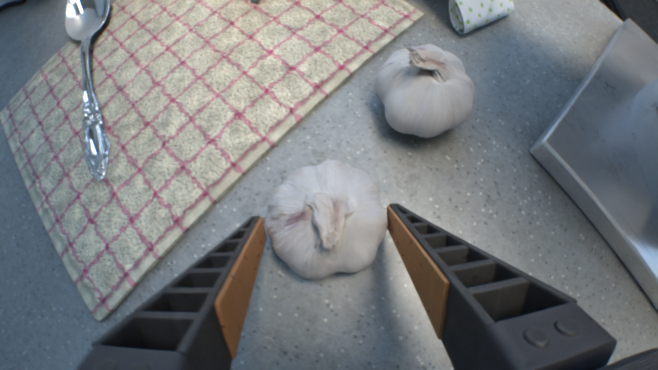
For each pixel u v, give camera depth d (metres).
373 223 0.112
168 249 0.145
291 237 0.111
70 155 0.163
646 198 0.130
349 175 0.118
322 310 0.136
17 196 0.159
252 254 0.102
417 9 0.190
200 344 0.054
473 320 0.052
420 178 0.155
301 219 0.109
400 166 0.158
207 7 0.198
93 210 0.151
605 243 0.139
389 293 0.138
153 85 0.176
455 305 0.061
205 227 0.150
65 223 0.148
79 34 0.194
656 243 0.121
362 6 0.191
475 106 0.168
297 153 0.162
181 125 0.165
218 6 0.197
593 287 0.131
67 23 0.192
